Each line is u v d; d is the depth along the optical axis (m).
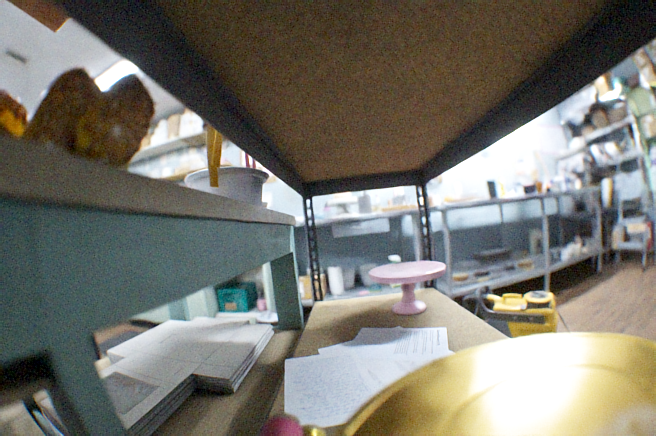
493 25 0.155
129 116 0.155
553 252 1.589
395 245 2.331
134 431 0.203
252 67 0.227
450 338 0.422
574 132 2.071
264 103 0.308
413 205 1.753
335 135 0.459
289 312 0.790
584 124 1.786
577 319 0.931
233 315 1.883
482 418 0.104
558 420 0.062
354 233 1.772
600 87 1.209
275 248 0.599
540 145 2.200
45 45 0.623
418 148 0.578
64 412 0.063
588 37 0.097
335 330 0.571
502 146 2.261
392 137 0.491
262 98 0.294
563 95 0.183
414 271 0.593
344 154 0.588
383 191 2.370
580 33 0.103
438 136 0.494
